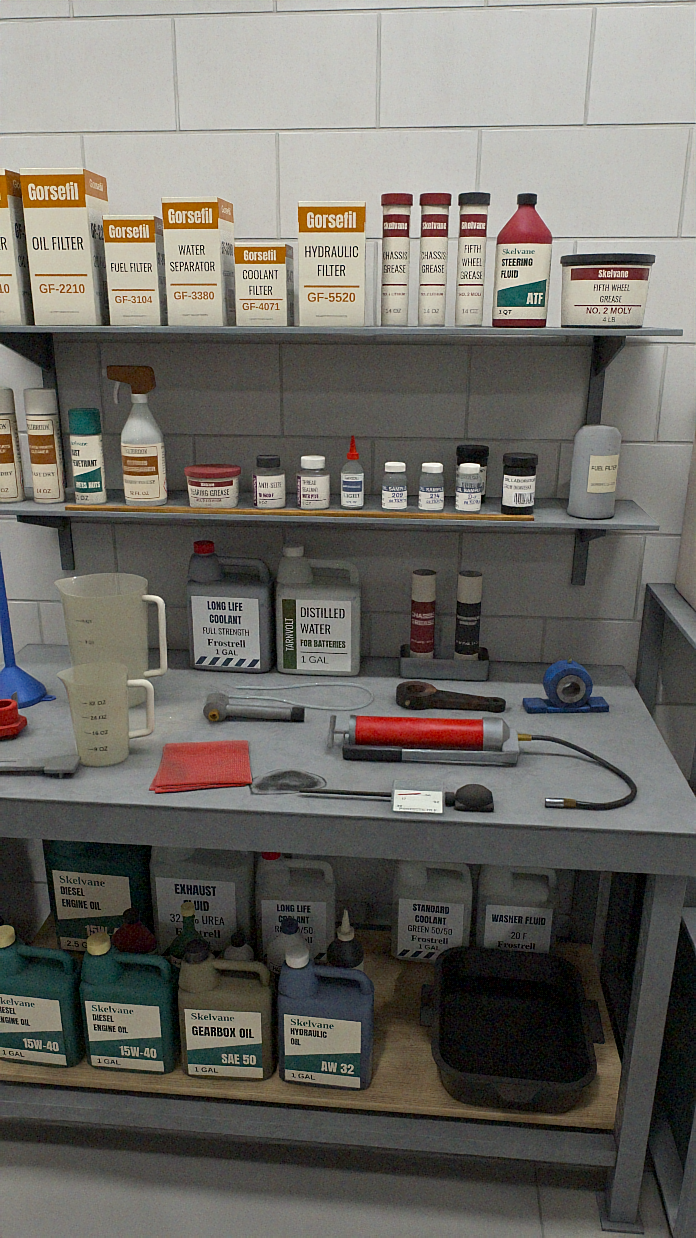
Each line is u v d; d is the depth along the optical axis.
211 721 1.799
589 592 2.057
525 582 2.063
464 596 1.959
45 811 1.525
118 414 2.025
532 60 1.729
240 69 1.780
